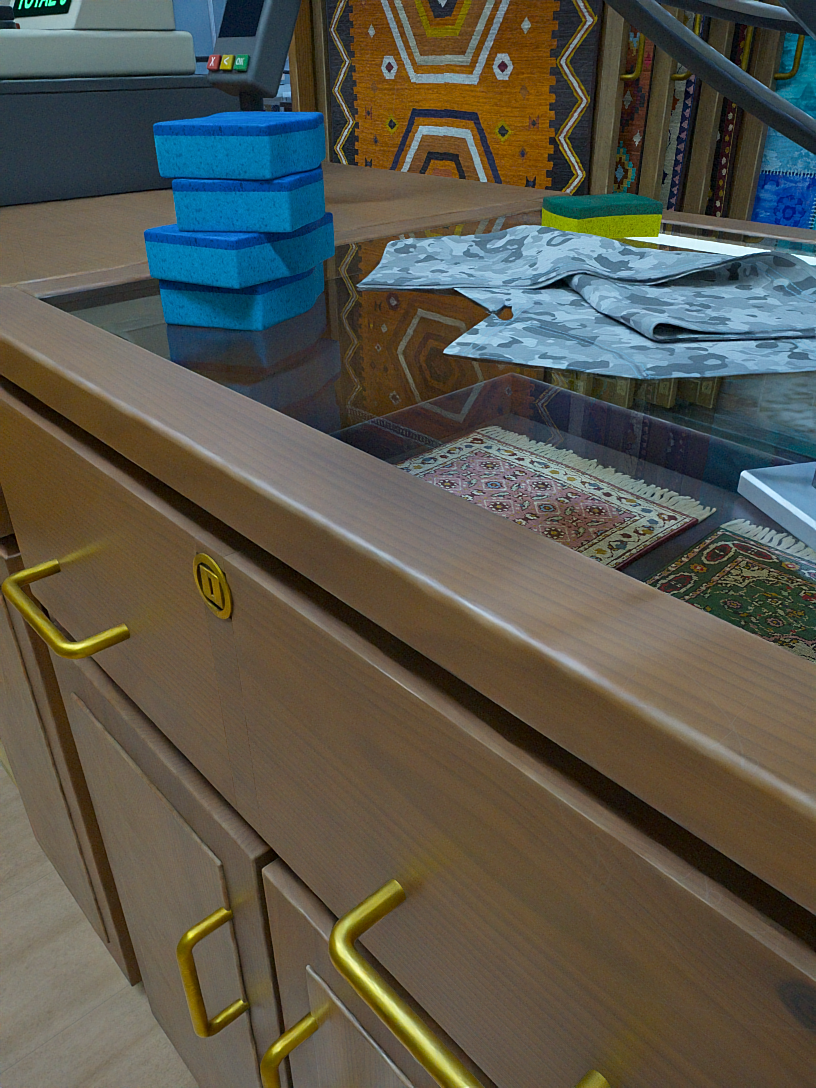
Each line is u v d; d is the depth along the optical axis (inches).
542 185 92.16
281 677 13.77
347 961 12.07
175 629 16.79
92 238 28.43
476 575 9.92
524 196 35.91
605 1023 10.20
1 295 21.74
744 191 86.98
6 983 42.81
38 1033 40.61
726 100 85.14
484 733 10.21
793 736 7.55
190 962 20.59
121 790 24.95
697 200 87.22
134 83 36.26
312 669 12.81
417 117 102.15
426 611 9.98
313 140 18.55
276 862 18.23
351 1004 16.79
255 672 14.51
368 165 111.41
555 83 86.58
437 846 11.81
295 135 17.86
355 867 14.23
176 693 18.18
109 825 28.15
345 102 110.70
